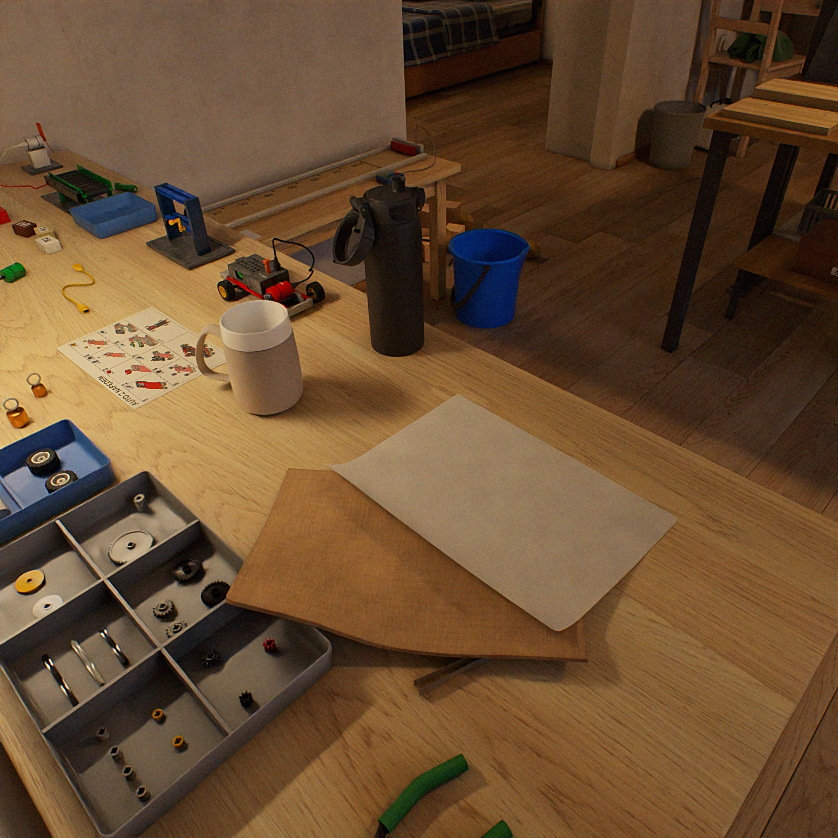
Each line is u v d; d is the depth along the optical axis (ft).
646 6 10.418
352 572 1.988
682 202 10.566
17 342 3.069
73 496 2.233
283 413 2.624
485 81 16.878
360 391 2.725
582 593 1.913
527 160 12.240
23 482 2.333
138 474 2.232
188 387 2.770
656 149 11.615
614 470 2.338
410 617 1.864
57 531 2.099
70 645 1.832
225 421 2.592
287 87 6.575
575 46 11.302
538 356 7.314
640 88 11.335
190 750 1.605
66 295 3.408
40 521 2.186
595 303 8.177
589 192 10.974
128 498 2.240
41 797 1.542
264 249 3.779
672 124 11.184
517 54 17.452
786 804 3.785
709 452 6.066
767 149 12.438
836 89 5.973
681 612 1.888
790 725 4.133
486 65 16.802
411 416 2.593
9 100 4.977
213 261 3.674
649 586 1.958
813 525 2.125
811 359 7.164
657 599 1.923
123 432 2.554
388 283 2.686
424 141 13.224
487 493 2.241
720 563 2.017
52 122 5.242
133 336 3.085
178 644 1.768
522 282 8.630
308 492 2.264
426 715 1.673
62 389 2.778
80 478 2.220
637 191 10.962
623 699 1.694
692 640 1.819
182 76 5.805
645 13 10.481
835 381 6.856
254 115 6.450
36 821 1.904
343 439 2.496
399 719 1.666
